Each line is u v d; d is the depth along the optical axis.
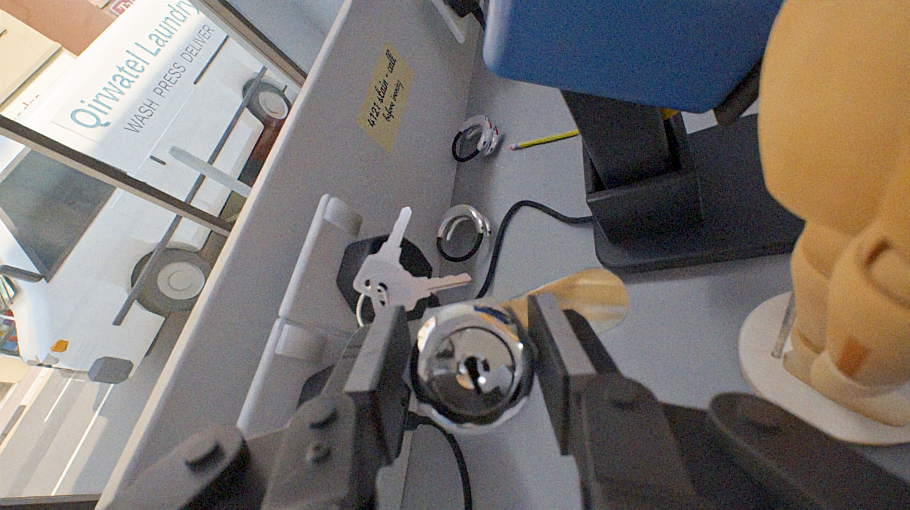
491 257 0.297
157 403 0.149
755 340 0.162
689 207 0.181
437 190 0.344
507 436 0.222
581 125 0.156
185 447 0.058
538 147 0.322
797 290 0.072
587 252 0.246
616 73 0.118
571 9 0.104
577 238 0.256
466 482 0.217
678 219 0.192
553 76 0.124
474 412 0.081
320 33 1.863
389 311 0.097
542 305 0.091
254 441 0.064
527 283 0.264
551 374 0.076
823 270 0.059
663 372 0.189
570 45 0.114
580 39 0.111
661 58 0.111
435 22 0.397
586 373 0.066
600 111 0.147
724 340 0.179
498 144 0.355
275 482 0.051
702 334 0.186
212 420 0.162
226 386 0.169
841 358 0.052
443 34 0.408
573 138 0.302
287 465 0.053
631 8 0.101
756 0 0.094
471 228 0.327
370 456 0.067
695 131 0.221
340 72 0.265
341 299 0.189
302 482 0.050
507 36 0.116
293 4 1.750
